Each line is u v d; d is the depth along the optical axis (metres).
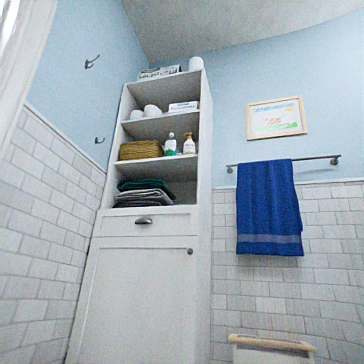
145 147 1.620
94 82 1.556
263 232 1.430
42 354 1.086
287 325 1.298
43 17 1.194
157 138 1.896
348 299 1.275
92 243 1.389
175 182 1.812
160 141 1.929
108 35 1.751
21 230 1.011
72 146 1.322
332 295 1.297
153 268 1.244
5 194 0.957
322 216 1.457
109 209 1.448
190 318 1.101
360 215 1.406
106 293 1.261
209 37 2.164
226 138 1.857
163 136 1.868
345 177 1.513
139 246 1.303
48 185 1.156
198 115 1.639
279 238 1.399
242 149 1.783
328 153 1.599
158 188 1.500
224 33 2.125
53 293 1.146
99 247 1.367
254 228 1.460
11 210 0.976
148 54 2.346
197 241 1.228
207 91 1.787
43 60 1.185
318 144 1.641
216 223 1.614
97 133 1.549
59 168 1.224
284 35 2.095
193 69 1.915
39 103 1.143
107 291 1.264
